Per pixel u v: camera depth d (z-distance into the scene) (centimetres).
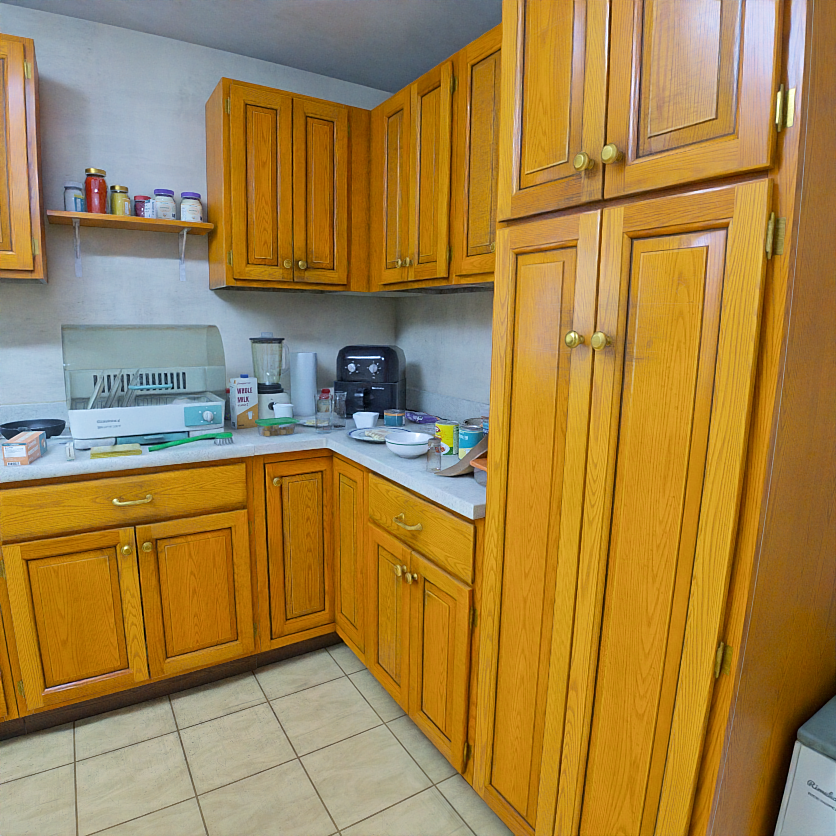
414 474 151.4
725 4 71.0
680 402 82.2
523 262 109.4
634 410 89.4
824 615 96.7
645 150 84.5
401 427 220.6
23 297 193.3
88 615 164.6
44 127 188.2
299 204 211.3
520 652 118.2
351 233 226.9
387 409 232.1
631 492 91.0
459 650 138.2
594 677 101.5
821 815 89.3
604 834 100.4
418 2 181.9
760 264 70.6
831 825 87.9
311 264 218.4
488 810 146.7
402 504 157.6
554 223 100.8
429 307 251.6
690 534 83.1
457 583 137.0
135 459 164.4
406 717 183.8
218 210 205.7
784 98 67.5
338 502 204.4
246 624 193.3
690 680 83.5
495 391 118.9
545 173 102.5
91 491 160.3
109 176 202.1
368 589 181.7
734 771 85.8
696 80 75.4
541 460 108.7
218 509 183.9
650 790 91.6
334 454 202.5
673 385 83.0
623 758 95.7
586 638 101.5
